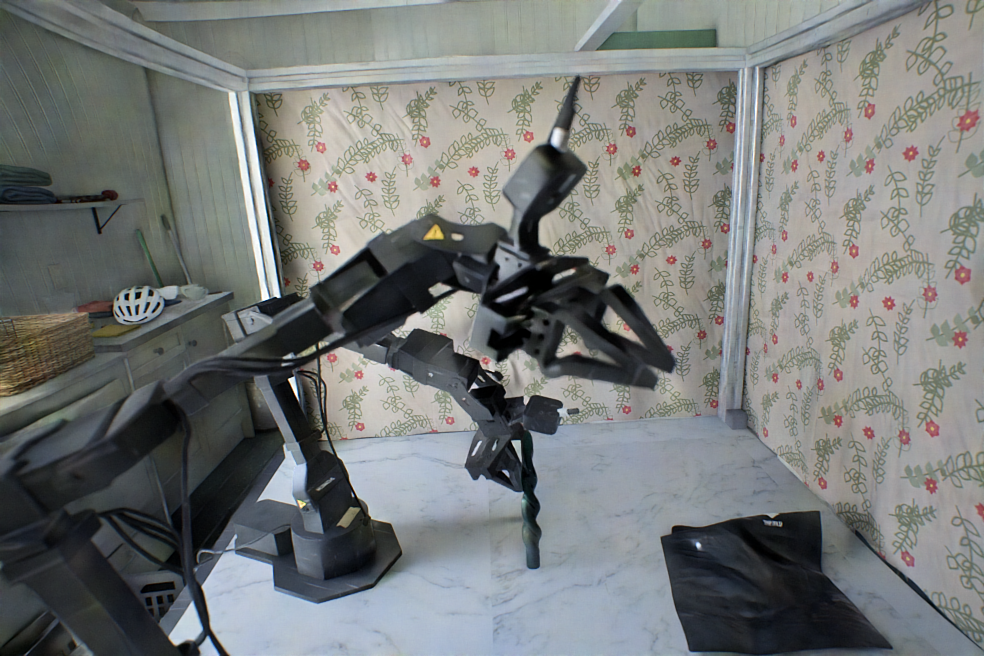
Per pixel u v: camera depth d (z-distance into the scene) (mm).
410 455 1277
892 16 769
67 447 382
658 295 1311
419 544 970
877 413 875
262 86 1095
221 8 3271
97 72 3021
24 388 1709
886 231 822
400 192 1212
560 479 1143
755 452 1215
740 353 1309
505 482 829
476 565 911
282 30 3337
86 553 434
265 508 1000
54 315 1993
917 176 761
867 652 707
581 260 463
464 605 828
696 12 2305
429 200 1218
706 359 1362
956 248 705
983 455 683
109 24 706
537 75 1126
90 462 369
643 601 814
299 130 1166
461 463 1230
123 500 1988
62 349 1855
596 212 1249
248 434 3413
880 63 818
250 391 3386
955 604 749
